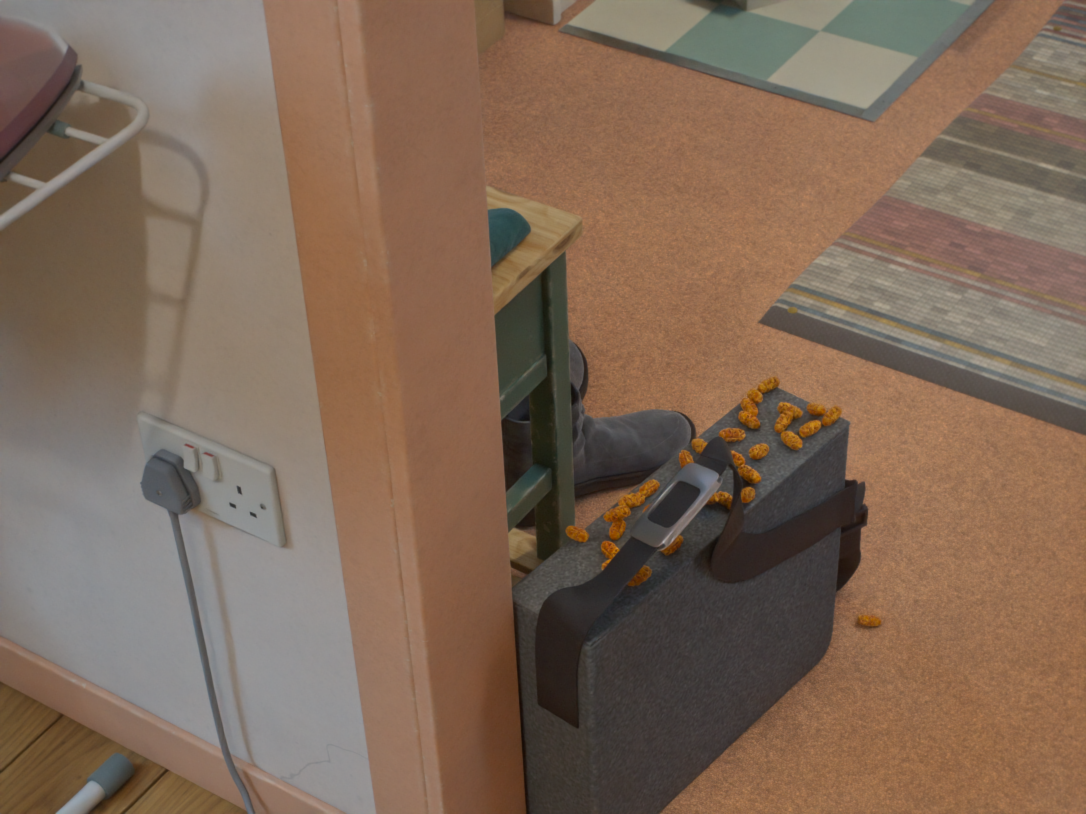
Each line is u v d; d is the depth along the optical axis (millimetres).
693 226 2897
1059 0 3288
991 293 2741
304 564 1849
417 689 1841
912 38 3225
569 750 1996
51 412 1942
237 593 1944
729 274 2812
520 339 2079
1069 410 2562
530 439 2380
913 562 2390
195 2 1490
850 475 2504
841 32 3251
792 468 2029
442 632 1807
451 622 1815
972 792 2142
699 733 2130
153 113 1592
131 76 1581
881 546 2412
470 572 1810
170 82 1559
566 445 2233
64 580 2125
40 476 2026
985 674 2259
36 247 1793
